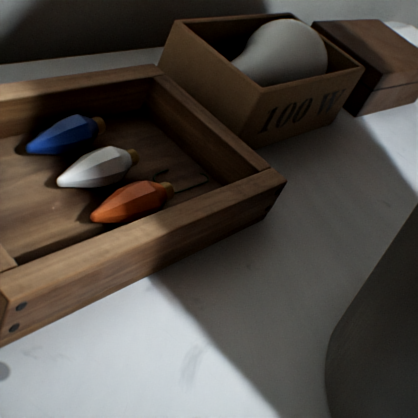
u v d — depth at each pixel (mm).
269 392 260
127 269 258
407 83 527
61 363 232
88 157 292
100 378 234
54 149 298
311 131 453
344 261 350
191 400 242
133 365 244
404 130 521
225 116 372
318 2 637
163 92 355
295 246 342
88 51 441
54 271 223
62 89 311
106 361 240
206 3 502
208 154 346
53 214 279
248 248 325
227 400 249
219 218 295
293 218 362
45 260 225
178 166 344
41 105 307
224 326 278
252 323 286
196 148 351
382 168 454
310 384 272
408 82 527
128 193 284
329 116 459
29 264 221
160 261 278
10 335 223
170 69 390
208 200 290
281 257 330
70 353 237
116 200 280
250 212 322
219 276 301
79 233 277
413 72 518
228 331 276
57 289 225
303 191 388
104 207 276
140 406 232
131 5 440
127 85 346
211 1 505
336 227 372
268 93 358
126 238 250
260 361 271
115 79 338
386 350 232
